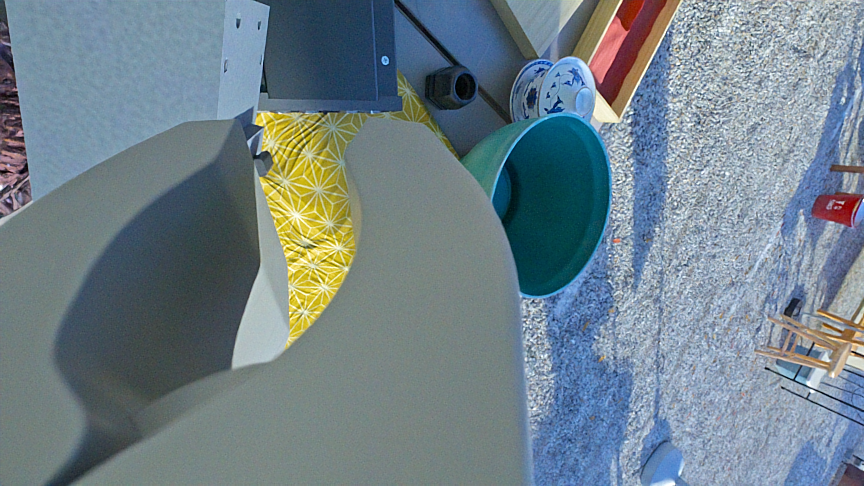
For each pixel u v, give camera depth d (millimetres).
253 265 98
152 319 64
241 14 175
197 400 53
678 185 1897
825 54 2363
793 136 2460
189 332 76
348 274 54
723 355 2927
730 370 3134
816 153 2753
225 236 84
